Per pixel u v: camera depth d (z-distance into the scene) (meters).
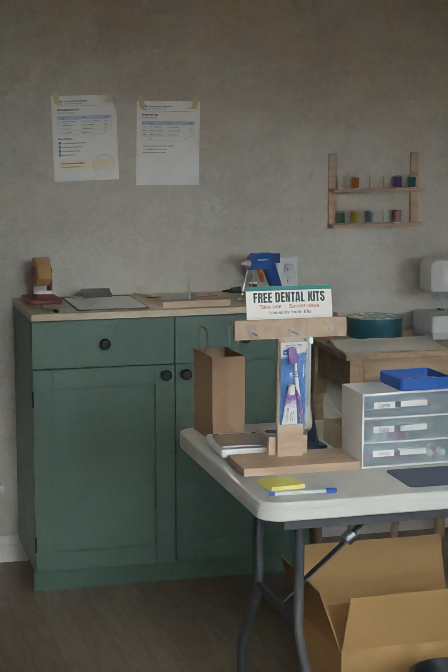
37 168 5.141
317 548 4.076
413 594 3.689
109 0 5.121
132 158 5.220
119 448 4.930
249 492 3.318
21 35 5.062
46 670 4.314
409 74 5.433
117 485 4.947
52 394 4.839
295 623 3.511
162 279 5.310
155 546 5.003
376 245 5.496
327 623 3.743
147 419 4.940
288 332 3.511
